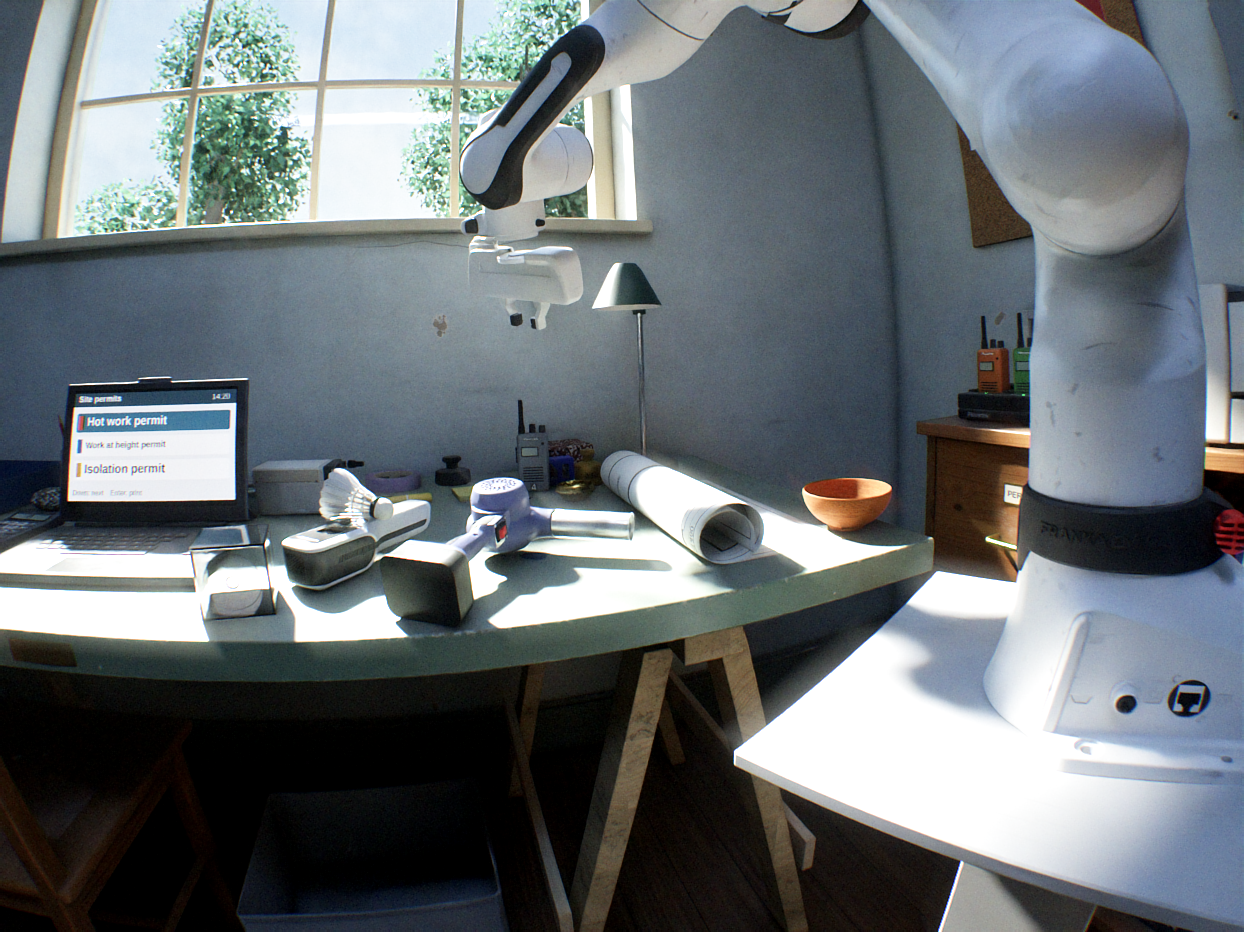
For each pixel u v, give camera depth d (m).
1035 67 0.203
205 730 1.019
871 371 1.570
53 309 0.977
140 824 0.477
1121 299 0.266
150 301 1.055
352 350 1.189
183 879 0.671
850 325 1.552
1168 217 0.233
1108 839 0.152
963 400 0.949
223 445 0.756
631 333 1.369
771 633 1.460
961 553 0.896
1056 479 0.264
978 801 0.203
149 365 1.051
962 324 1.353
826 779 0.246
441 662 0.468
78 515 0.640
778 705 1.406
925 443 1.489
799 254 1.510
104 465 0.679
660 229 1.398
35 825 0.309
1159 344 0.226
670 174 1.410
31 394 0.953
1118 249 0.253
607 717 1.304
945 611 0.418
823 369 1.521
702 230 1.430
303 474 0.855
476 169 0.642
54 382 0.974
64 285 0.987
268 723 1.075
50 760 0.479
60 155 1.107
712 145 1.446
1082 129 0.189
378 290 1.208
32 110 0.989
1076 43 0.188
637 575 0.610
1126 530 0.223
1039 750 0.224
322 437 1.164
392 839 0.834
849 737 0.280
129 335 1.038
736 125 1.469
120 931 0.507
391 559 0.488
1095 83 0.181
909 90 1.453
